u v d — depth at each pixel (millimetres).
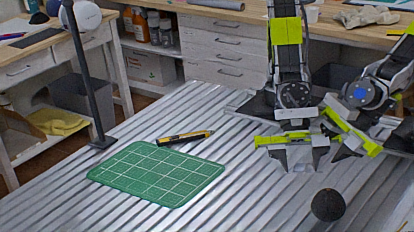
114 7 3549
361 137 1232
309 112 1257
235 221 1324
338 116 1301
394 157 1503
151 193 1435
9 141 2944
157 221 1344
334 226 1303
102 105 3209
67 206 1415
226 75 3118
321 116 1712
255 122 1707
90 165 1572
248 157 1563
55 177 1528
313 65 3130
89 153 1620
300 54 1368
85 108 3146
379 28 2528
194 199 1405
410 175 1431
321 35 2670
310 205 1356
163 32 3325
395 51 1243
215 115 1760
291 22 1373
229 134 1658
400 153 1499
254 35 2860
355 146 1221
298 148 1585
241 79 3074
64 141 3283
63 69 3427
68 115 3129
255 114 1678
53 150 3207
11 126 3041
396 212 1314
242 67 3022
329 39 2658
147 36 3454
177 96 1887
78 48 1465
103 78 3723
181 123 1732
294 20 1372
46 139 2929
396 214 1308
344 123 1253
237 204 1378
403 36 1252
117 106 3611
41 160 3125
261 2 2936
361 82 1182
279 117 1261
